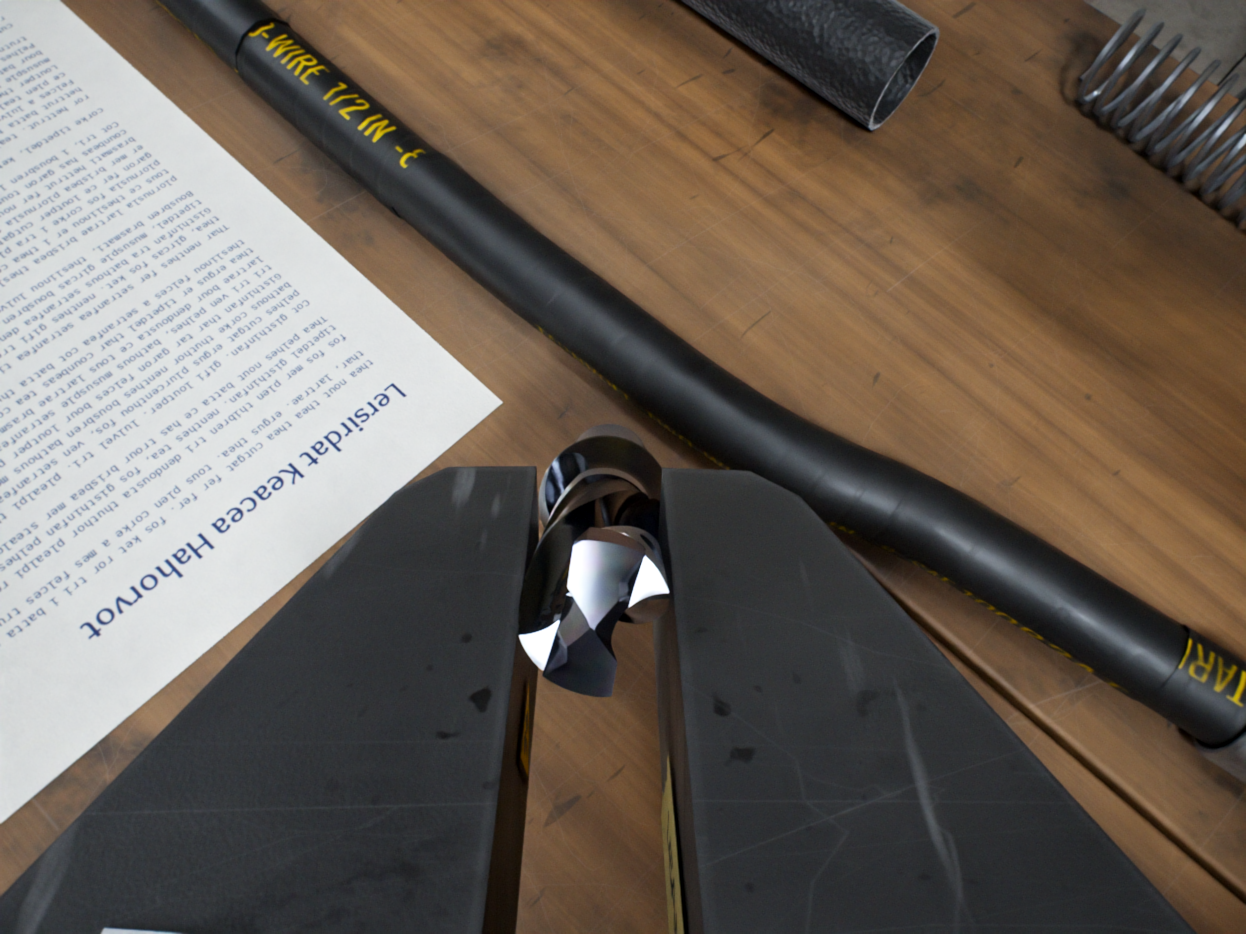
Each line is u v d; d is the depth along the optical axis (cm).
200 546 22.3
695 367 23.4
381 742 7.0
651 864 20.4
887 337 27.1
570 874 20.1
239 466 23.3
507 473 10.1
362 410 24.3
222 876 6.0
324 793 6.6
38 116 27.3
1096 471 25.9
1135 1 176.9
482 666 7.6
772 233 28.3
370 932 5.7
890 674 7.8
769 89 30.9
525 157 28.6
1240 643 24.1
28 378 23.7
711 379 23.3
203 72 28.7
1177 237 30.0
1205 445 26.7
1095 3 175.4
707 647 7.9
